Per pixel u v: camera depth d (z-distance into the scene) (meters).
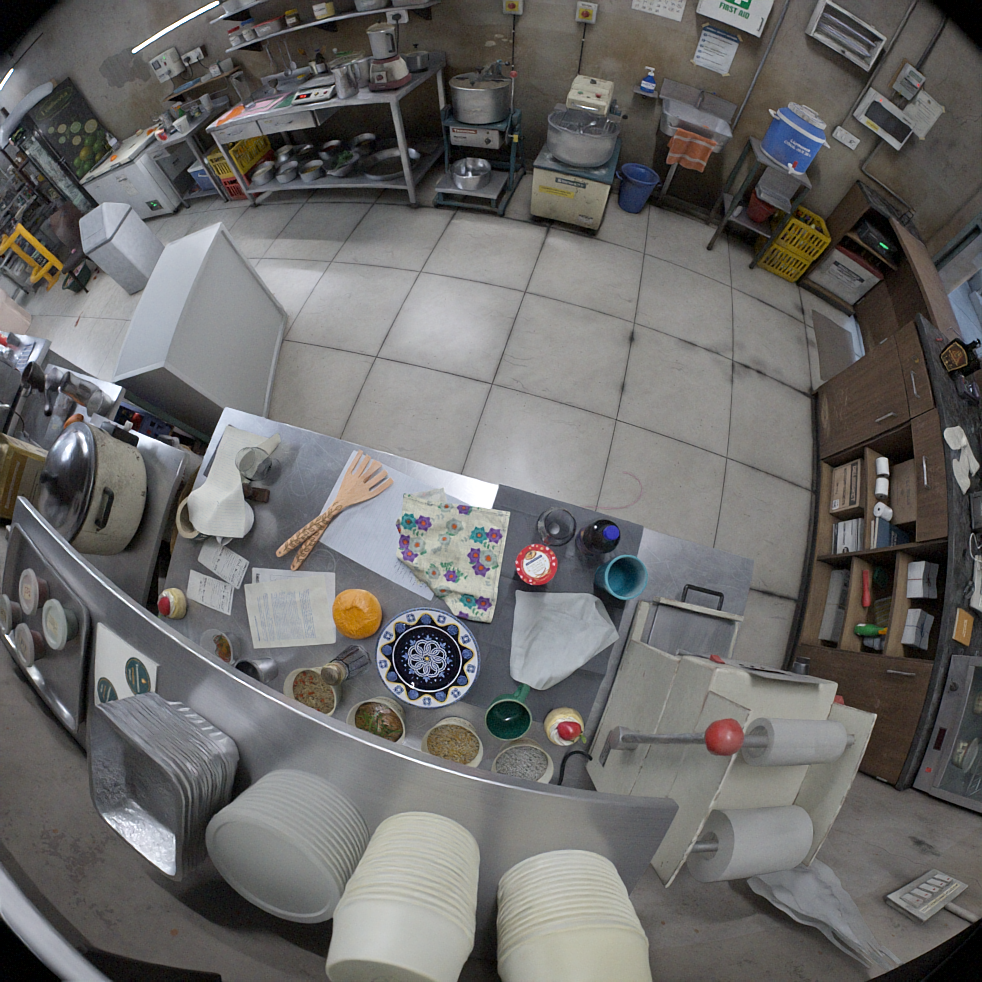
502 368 1.811
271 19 0.906
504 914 0.189
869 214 1.322
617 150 1.666
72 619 0.277
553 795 0.263
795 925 0.194
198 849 0.168
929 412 0.886
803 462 1.710
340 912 0.137
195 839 0.165
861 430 1.317
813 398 1.800
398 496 0.800
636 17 0.884
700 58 0.996
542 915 0.170
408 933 0.121
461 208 2.085
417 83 1.334
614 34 1.032
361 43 1.261
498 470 1.701
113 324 1.992
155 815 0.183
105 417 0.925
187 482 1.087
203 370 1.254
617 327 1.869
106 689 0.266
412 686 0.702
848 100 0.746
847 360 1.868
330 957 0.097
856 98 0.700
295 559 0.756
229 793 0.221
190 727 0.227
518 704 0.696
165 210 2.150
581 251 1.993
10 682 0.221
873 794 0.557
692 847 0.283
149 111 1.435
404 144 1.596
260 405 1.721
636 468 1.702
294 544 0.746
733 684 0.389
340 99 1.283
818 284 1.921
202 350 1.233
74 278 1.902
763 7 0.487
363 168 1.917
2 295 1.594
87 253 1.448
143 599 0.726
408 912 0.138
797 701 0.378
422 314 1.886
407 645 0.726
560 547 0.775
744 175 1.620
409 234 2.032
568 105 1.279
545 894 0.194
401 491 0.802
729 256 2.031
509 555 0.772
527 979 0.112
